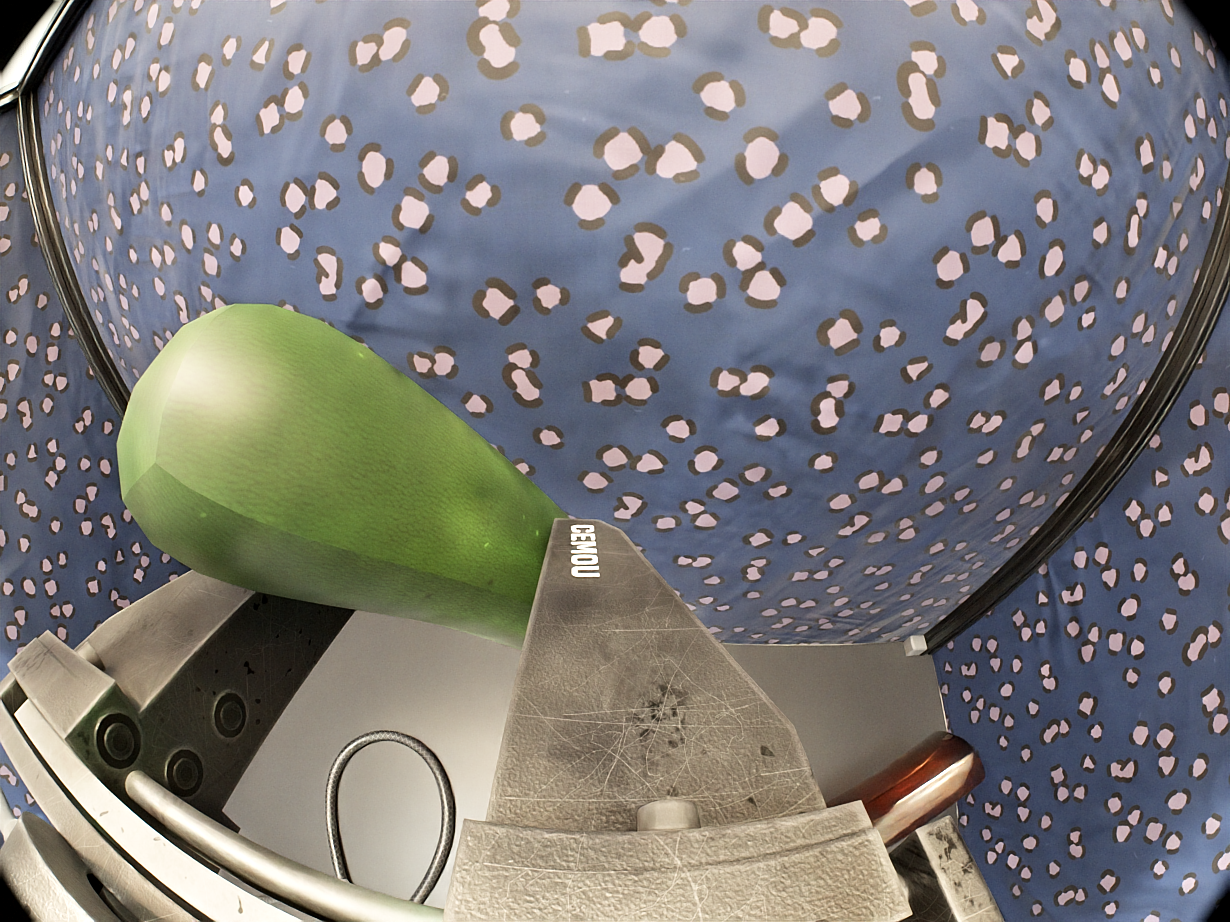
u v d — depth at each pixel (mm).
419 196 130
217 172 107
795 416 191
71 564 154
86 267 120
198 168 102
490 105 106
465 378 194
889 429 188
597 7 79
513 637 101
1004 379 154
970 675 293
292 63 79
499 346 180
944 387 165
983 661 281
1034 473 192
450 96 102
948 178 100
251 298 160
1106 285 100
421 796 271
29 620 93
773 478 222
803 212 125
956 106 79
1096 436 161
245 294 158
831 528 248
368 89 96
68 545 153
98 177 77
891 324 149
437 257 149
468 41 87
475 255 149
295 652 67
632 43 89
